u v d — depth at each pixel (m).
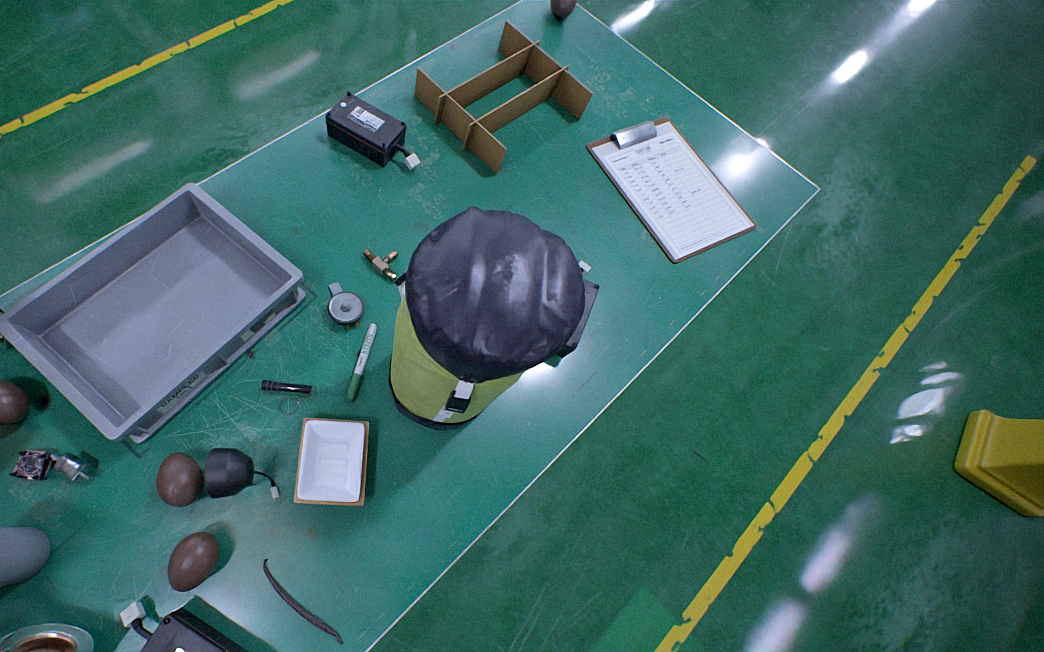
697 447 1.517
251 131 1.778
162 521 0.589
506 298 0.353
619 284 0.771
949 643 1.384
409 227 0.770
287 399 0.655
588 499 1.428
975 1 2.520
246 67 1.884
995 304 1.831
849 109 2.134
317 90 1.878
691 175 0.860
